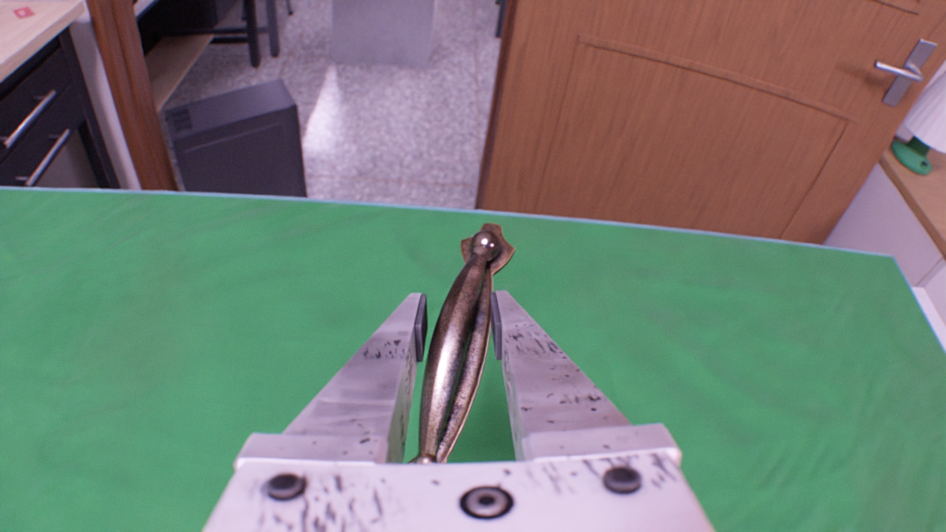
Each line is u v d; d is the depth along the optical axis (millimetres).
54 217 464
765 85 965
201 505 319
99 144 1078
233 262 456
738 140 1075
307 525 71
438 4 3016
